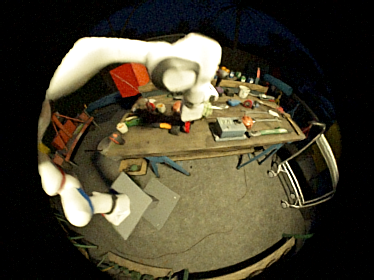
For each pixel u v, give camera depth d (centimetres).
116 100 243.8
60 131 75.7
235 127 39.7
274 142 44.3
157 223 75.3
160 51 11.3
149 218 77.9
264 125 51.6
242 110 60.2
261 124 52.2
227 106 61.9
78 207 11.0
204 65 14.5
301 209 53.7
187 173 101.8
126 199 41.2
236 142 43.1
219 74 58.0
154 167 74.0
